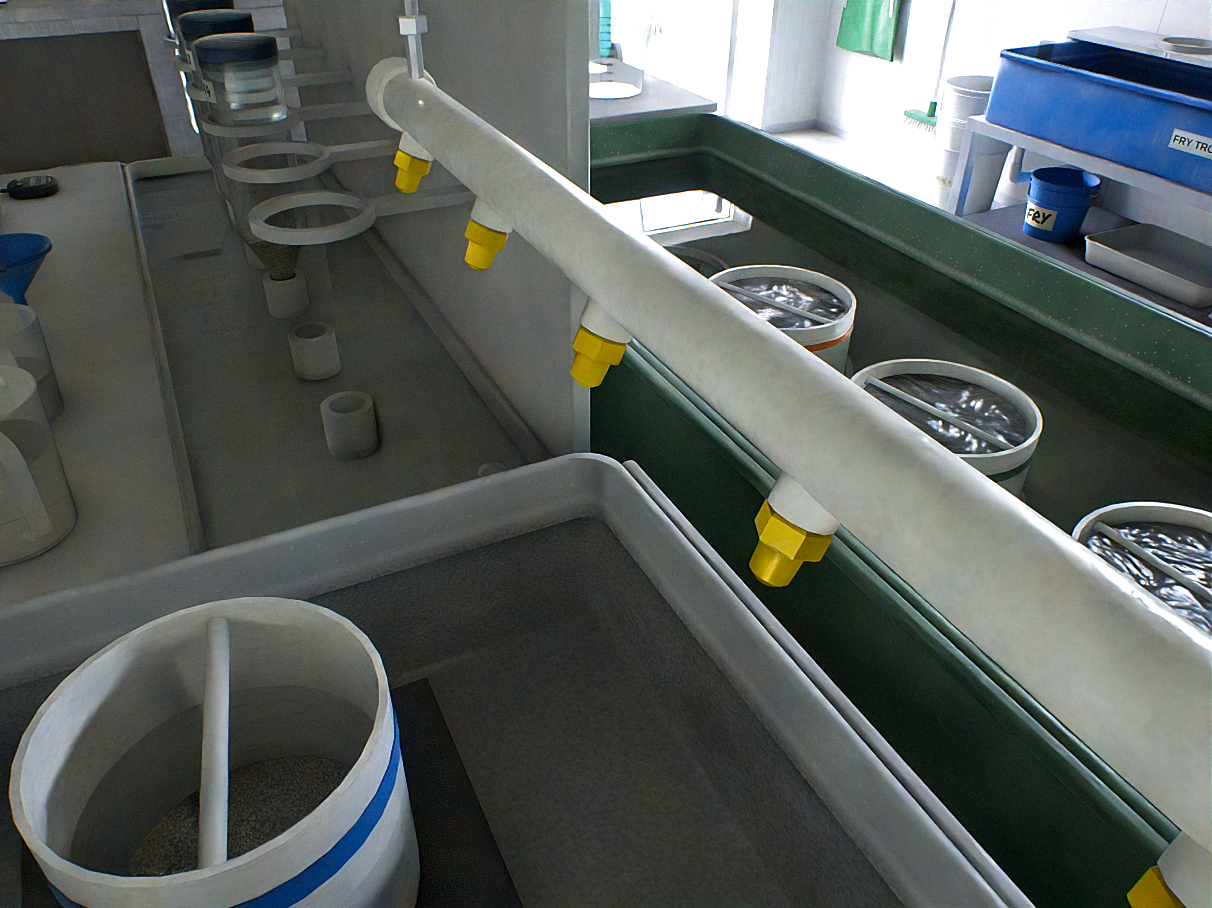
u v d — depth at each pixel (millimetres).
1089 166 2769
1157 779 139
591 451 1133
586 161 732
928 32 4007
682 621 697
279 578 693
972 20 3787
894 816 502
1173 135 2534
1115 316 1069
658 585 723
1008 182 3823
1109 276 2915
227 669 569
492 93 840
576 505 792
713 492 867
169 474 908
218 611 597
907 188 4036
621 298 269
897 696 682
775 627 607
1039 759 548
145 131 3473
